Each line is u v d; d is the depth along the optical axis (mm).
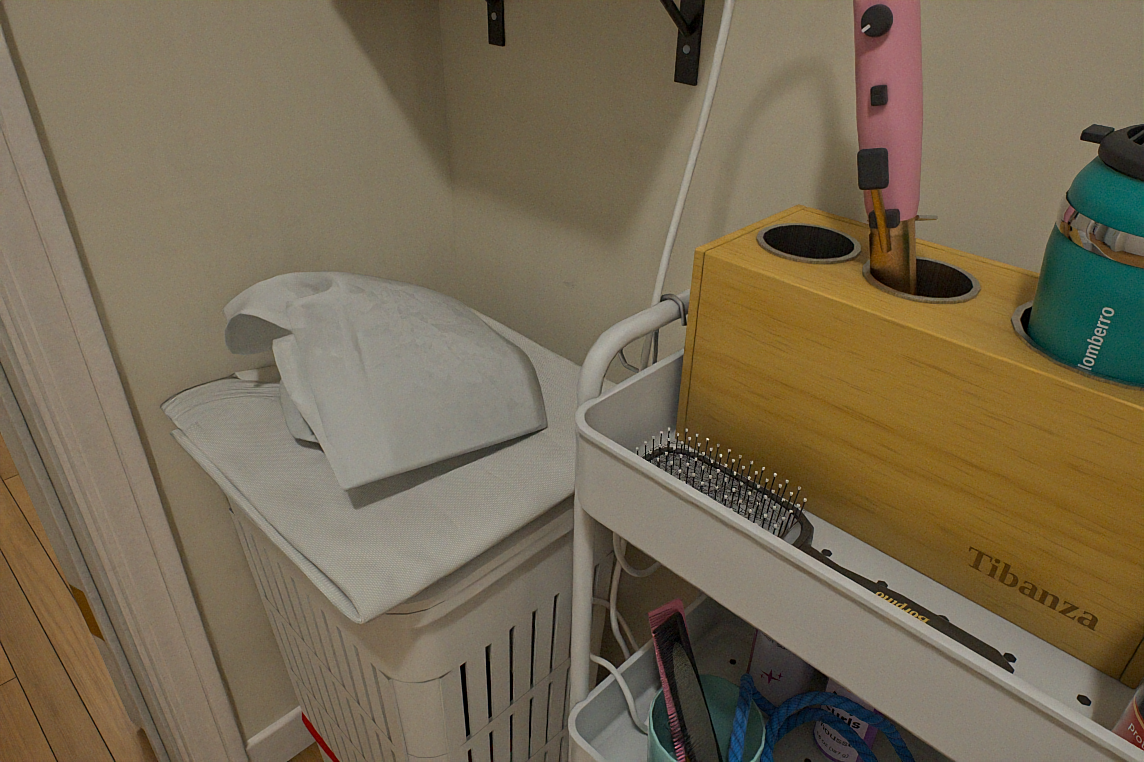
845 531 495
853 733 636
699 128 481
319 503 620
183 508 846
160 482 815
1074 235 360
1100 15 441
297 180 795
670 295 532
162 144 692
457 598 602
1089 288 358
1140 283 342
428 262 957
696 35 623
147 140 682
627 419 531
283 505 619
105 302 709
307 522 599
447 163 920
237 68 712
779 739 695
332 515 605
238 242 776
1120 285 348
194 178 723
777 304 468
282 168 779
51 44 608
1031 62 472
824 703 638
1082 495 382
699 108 650
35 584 1378
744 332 494
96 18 622
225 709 977
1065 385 369
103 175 668
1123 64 441
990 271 478
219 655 959
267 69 732
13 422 755
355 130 820
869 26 407
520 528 610
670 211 712
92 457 744
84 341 693
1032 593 419
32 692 1195
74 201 660
